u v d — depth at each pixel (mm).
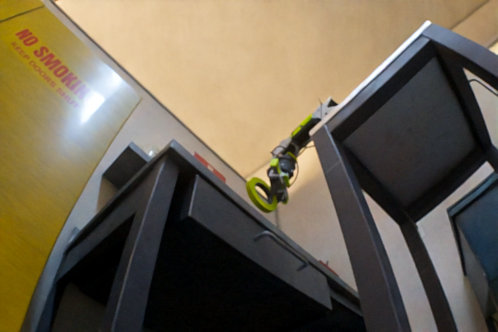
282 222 2178
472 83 1534
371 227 344
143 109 1646
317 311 721
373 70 2316
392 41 2149
